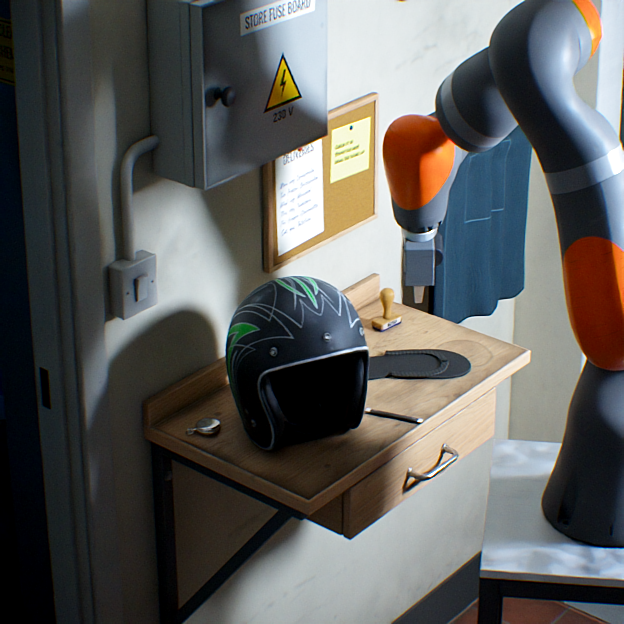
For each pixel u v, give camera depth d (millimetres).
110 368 2923
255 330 2864
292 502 2823
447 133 2784
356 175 3347
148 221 2910
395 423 3032
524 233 3779
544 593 2716
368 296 3477
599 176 2614
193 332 3081
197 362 3111
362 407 2952
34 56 2651
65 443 2913
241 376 2893
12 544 4113
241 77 2816
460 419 3140
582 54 2600
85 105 2697
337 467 2896
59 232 2761
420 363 3227
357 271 3455
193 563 3249
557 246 3880
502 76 2577
